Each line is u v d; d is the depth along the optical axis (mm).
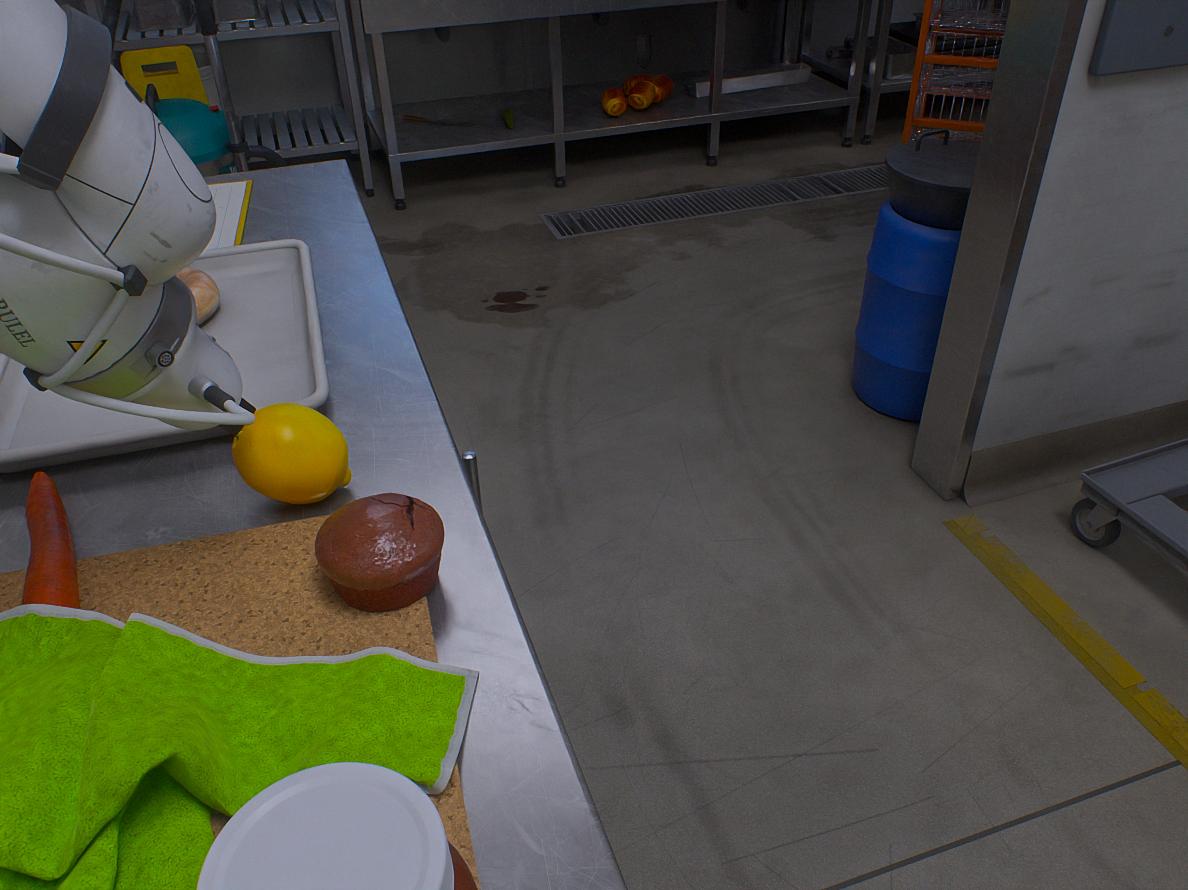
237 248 865
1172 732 1516
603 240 3141
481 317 2717
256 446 557
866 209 3314
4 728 424
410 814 291
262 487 567
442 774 415
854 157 3752
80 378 438
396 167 3308
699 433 2225
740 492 2042
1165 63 1531
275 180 1076
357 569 491
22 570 547
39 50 343
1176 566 1828
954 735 1523
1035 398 1921
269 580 536
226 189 1044
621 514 1990
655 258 3018
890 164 2009
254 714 451
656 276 2912
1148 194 1712
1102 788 1437
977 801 1425
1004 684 1604
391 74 3784
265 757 432
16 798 388
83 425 670
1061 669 1628
